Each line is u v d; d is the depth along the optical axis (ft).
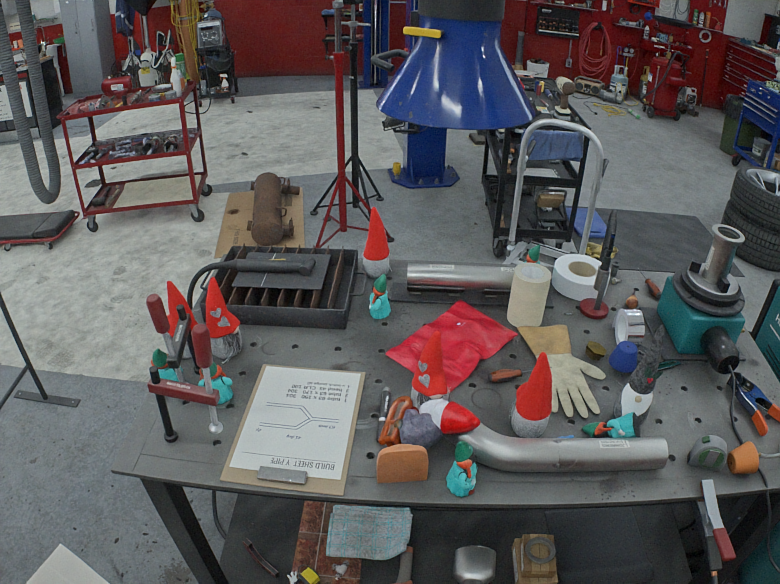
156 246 11.054
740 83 20.333
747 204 10.512
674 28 17.828
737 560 3.729
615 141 17.218
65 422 6.983
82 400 7.365
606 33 21.283
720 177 15.251
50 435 6.755
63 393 7.451
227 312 3.839
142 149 10.752
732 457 3.047
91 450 6.621
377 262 4.764
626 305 4.555
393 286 4.748
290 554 4.897
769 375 3.831
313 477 3.136
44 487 6.025
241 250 4.855
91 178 14.331
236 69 23.707
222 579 4.353
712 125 20.387
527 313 4.237
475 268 4.628
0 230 11.079
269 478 3.081
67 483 6.130
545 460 3.077
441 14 2.782
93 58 21.867
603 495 3.026
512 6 21.298
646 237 11.657
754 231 10.520
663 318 4.329
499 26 2.902
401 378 3.862
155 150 11.079
